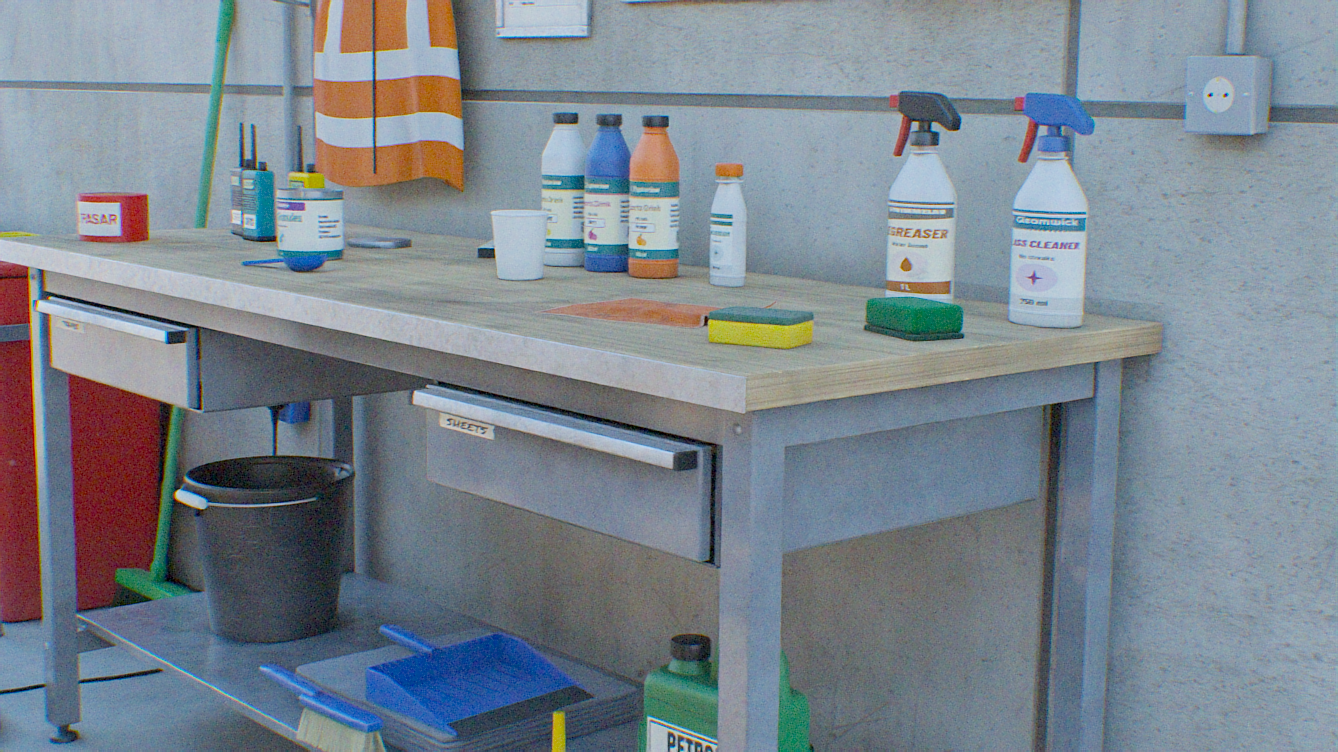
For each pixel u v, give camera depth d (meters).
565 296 2.318
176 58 3.937
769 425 1.781
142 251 2.840
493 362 2.091
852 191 2.491
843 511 1.963
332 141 3.363
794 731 2.110
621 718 2.672
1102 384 2.125
